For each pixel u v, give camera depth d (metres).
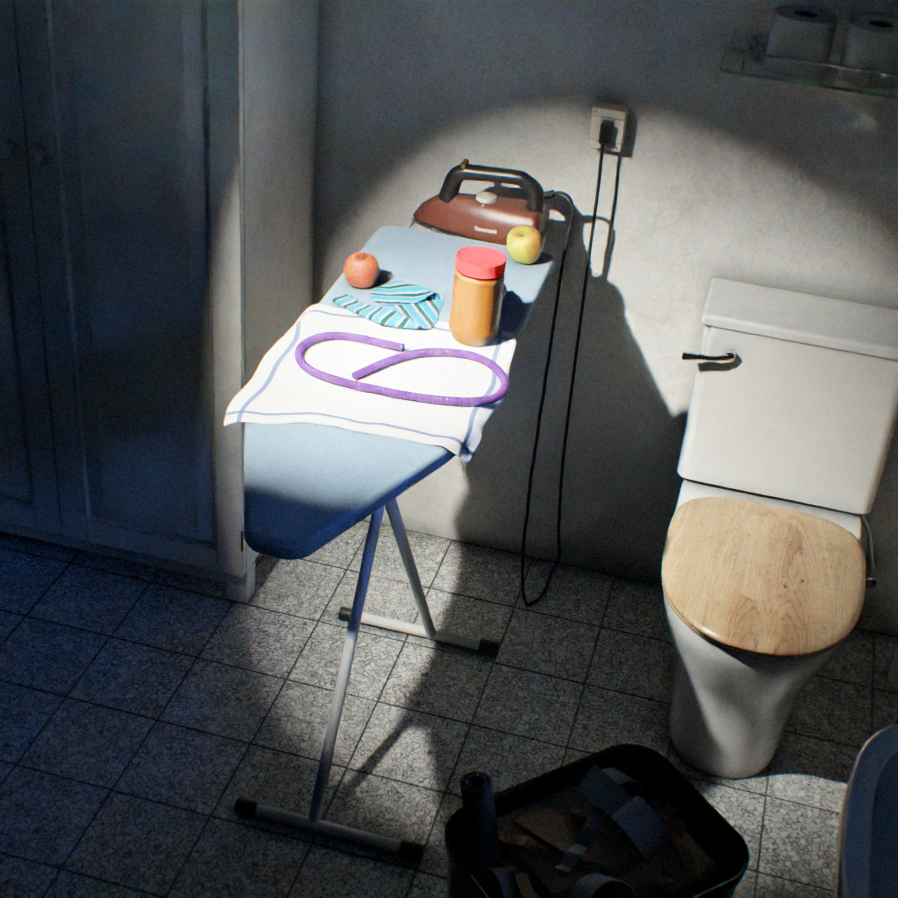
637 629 3.216
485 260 2.369
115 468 3.059
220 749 2.813
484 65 2.833
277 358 2.348
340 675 2.642
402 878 2.577
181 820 2.654
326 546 3.393
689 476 2.963
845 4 2.595
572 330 3.080
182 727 2.856
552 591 3.310
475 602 3.256
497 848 2.027
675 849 2.085
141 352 2.884
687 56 2.718
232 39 2.486
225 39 2.489
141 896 2.503
